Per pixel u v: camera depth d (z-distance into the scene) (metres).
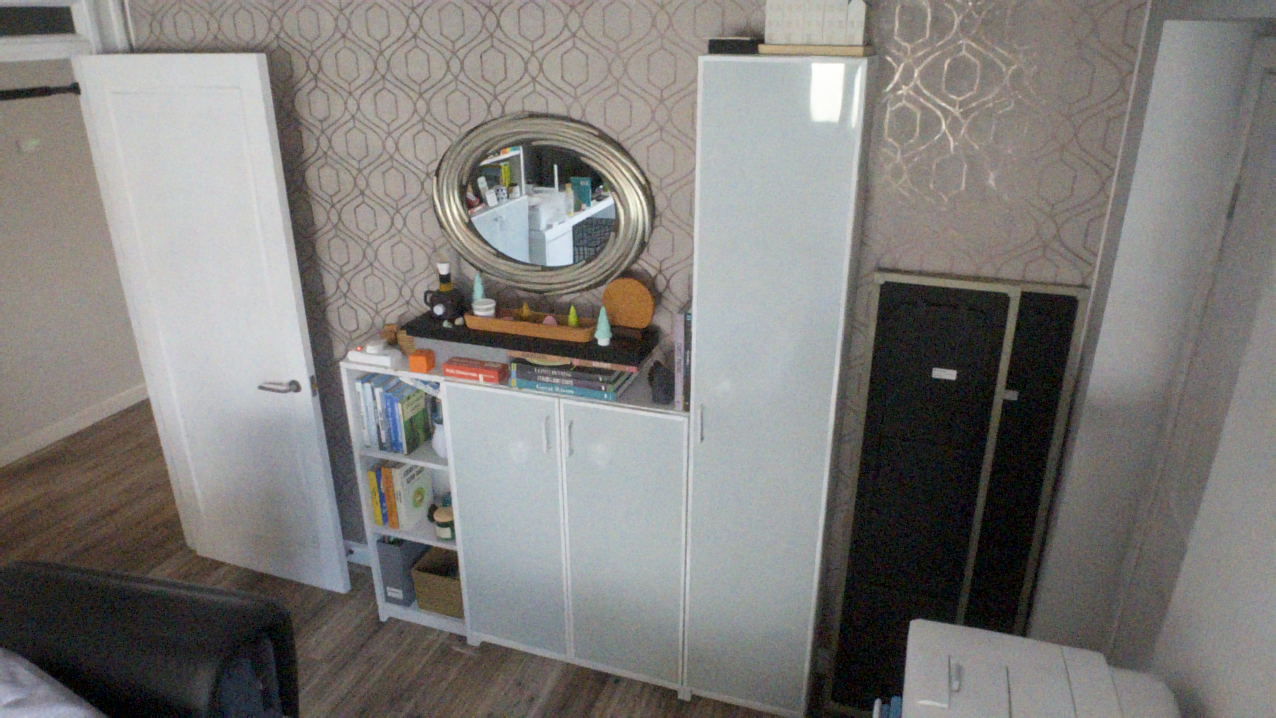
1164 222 1.891
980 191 2.138
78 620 1.763
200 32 2.748
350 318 2.977
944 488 2.369
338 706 2.693
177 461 3.267
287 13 2.614
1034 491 2.319
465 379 2.552
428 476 2.995
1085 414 2.108
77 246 4.401
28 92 2.620
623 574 2.597
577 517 2.575
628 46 2.301
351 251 2.868
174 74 2.588
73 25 2.711
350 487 3.290
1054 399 2.232
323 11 2.569
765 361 2.179
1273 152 1.595
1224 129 1.785
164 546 3.515
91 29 2.707
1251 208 1.684
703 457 2.347
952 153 2.127
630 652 2.707
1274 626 0.928
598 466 2.478
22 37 2.540
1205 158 1.817
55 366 4.366
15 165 4.028
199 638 1.723
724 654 2.581
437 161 2.629
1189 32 1.743
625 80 2.338
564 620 2.752
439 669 2.855
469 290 2.766
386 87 2.594
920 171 2.169
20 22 3.952
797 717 2.639
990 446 2.272
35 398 4.280
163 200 2.795
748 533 2.390
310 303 3.014
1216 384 1.755
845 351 2.241
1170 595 1.858
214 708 1.676
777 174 1.993
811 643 2.465
